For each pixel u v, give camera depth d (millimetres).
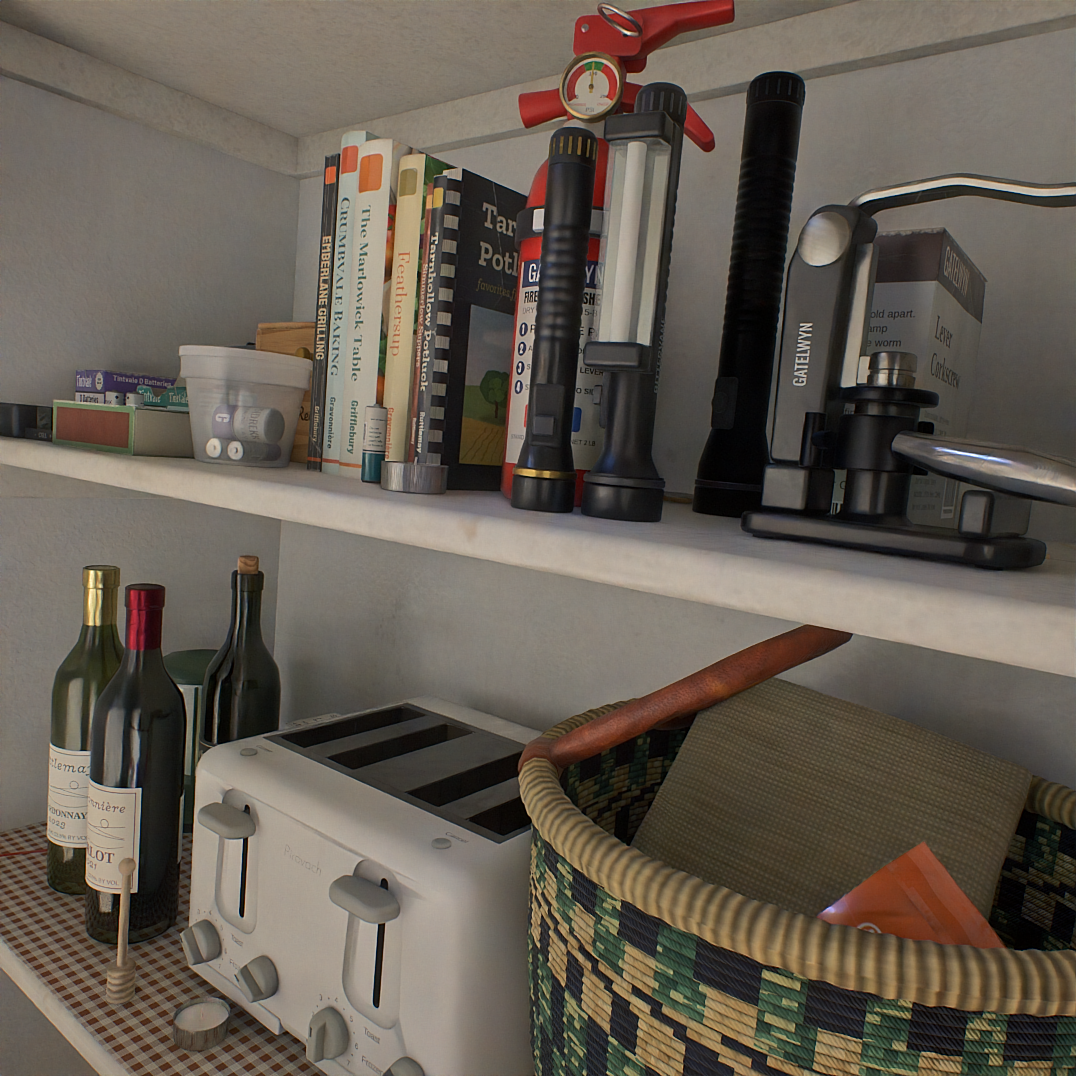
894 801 532
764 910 345
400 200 567
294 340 770
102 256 914
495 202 553
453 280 532
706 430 747
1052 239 584
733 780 564
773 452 409
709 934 352
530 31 732
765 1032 348
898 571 306
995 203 604
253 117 997
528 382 486
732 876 526
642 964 383
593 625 827
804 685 700
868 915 384
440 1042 529
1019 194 346
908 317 424
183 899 813
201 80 901
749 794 556
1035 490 312
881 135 650
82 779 786
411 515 413
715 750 580
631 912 387
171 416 660
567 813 425
